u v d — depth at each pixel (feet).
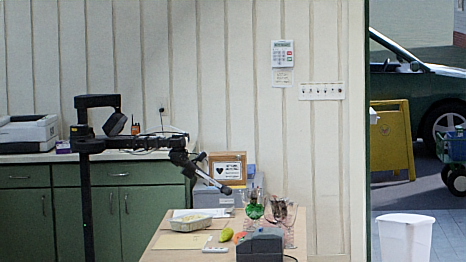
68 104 23.375
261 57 23.583
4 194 21.983
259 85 23.701
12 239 22.188
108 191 22.187
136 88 23.454
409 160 36.349
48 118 22.431
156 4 23.130
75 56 23.181
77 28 23.063
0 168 21.867
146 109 23.599
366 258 25.245
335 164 24.209
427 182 36.208
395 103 36.216
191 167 16.232
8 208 22.050
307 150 24.088
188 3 23.194
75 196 22.140
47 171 21.978
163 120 23.653
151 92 23.504
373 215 31.079
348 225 24.513
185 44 23.367
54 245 22.311
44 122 22.075
